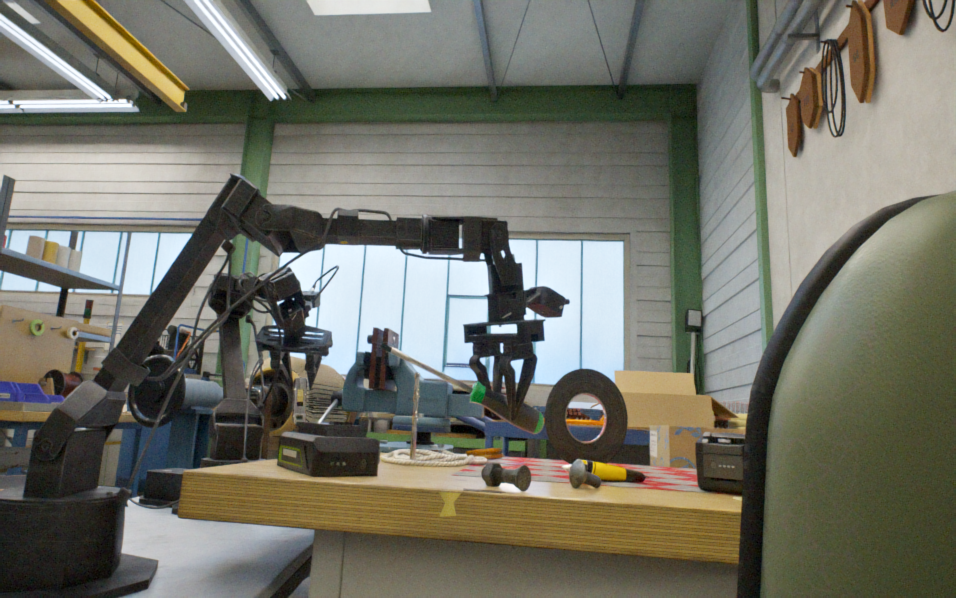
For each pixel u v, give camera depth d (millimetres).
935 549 163
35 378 3445
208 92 6971
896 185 2555
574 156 6447
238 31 5063
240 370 1219
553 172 6459
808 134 3456
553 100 6498
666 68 6030
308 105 6838
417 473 801
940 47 2280
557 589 649
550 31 5565
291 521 653
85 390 614
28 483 579
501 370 738
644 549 606
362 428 752
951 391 167
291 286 1059
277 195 6791
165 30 5879
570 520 619
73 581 572
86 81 5937
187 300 6649
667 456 1370
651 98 6371
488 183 6502
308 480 660
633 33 5324
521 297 785
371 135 6797
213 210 682
